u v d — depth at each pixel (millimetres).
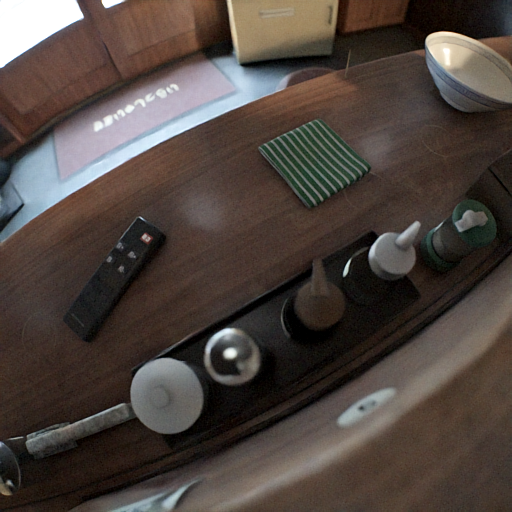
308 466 98
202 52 1769
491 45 525
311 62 1659
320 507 89
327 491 91
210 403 301
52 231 407
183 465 284
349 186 394
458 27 1380
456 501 83
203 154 429
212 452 287
